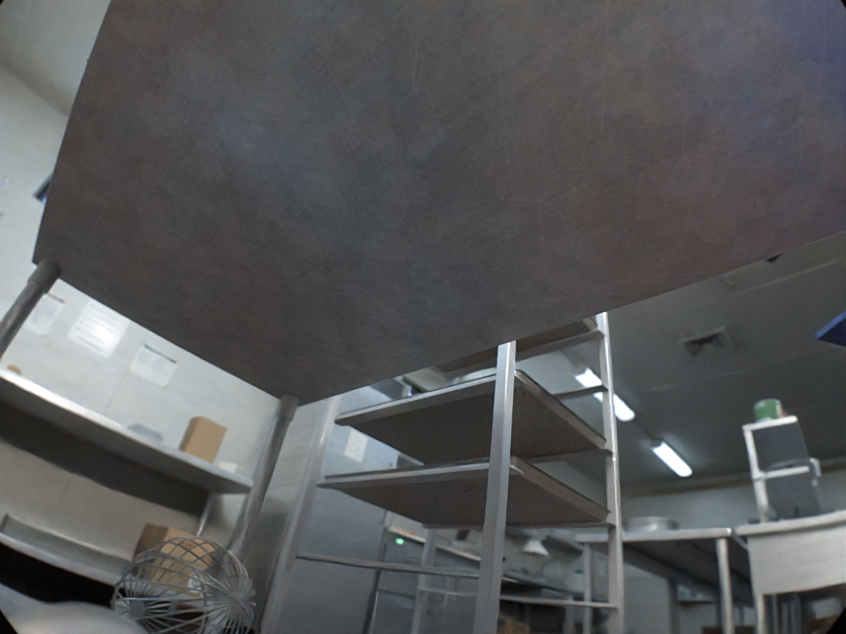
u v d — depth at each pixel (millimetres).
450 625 3164
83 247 810
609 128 458
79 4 2254
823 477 5330
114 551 2446
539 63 418
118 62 481
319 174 577
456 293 728
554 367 4587
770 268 3003
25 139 2704
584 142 477
